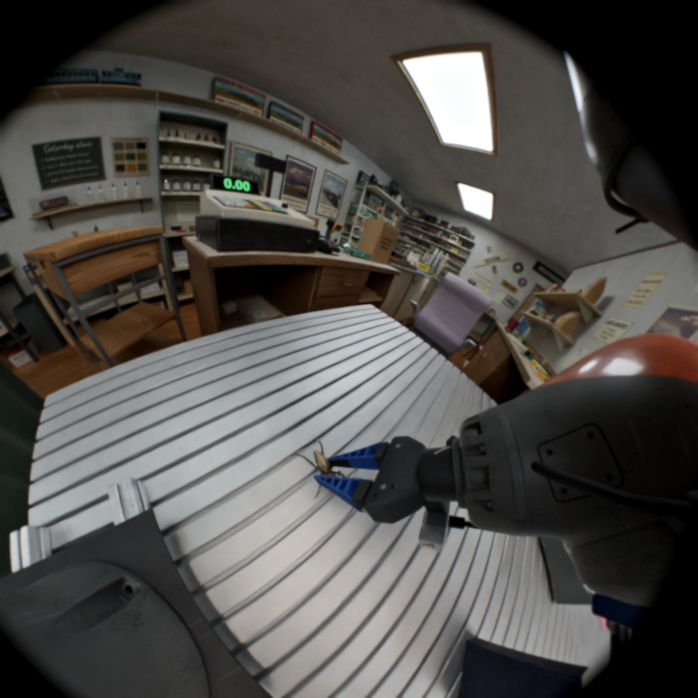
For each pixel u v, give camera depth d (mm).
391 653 88
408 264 1426
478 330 3526
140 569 90
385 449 196
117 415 228
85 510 116
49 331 706
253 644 87
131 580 75
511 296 2635
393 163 1819
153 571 95
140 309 835
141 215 1026
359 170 2043
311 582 158
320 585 163
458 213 2634
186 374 338
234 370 380
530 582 129
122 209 855
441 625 111
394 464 158
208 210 432
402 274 1394
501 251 2411
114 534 101
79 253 270
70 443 161
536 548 182
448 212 2815
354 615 130
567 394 53
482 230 2495
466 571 171
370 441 337
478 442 89
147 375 306
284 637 101
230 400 326
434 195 2388
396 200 2504
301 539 197
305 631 110
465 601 133
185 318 1602
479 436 91
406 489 123
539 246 1616
